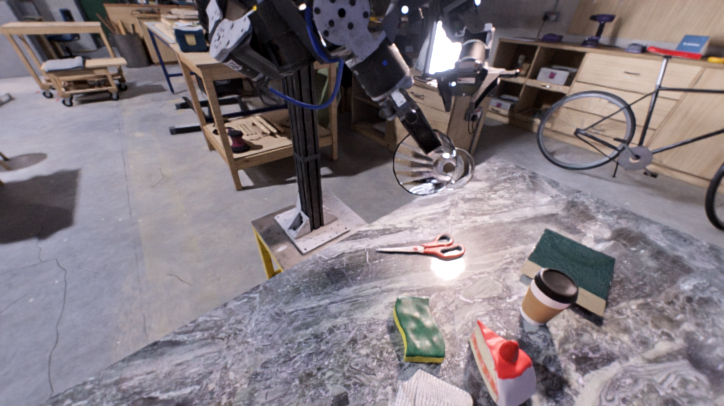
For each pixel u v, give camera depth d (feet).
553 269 1.530
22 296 4.143
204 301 4.175
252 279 4.530
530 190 2.839
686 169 7.451
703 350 1.540
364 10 0.857
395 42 11.257
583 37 9.316
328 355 1.453
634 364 1.467
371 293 1.771
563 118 9.300
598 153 9.007
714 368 1.464
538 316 1.551
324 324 1.591
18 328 3.751
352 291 1.778
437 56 6.300
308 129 2.514
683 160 7.438
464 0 1.823
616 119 8.283
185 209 5.951
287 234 3.250
